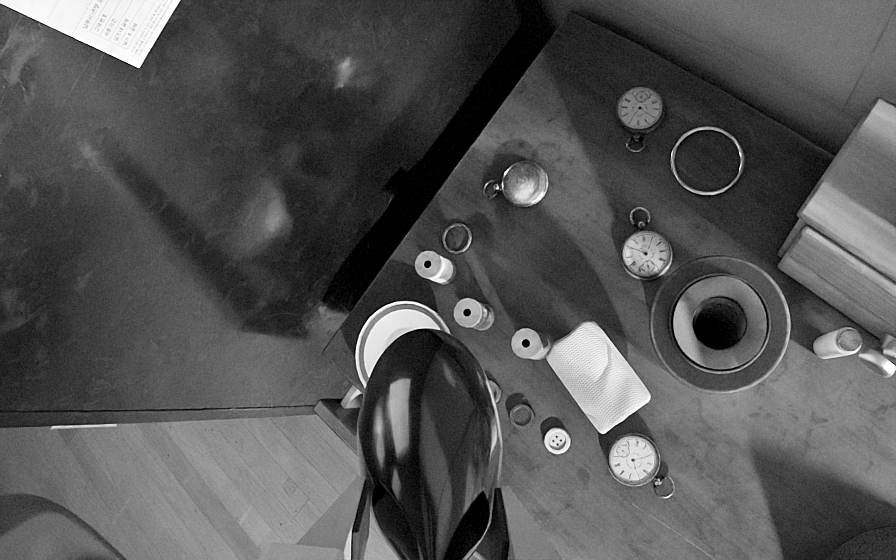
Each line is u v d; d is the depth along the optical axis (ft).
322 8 1.521
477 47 2.116
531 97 2.100
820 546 1.541
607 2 1.928
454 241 2.124
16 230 1.245
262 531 5.346
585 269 1.935
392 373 0.760
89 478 6.318
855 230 1.221
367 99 1.867
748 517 1.629
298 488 5.271
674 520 1.707
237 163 1.634
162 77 1.306
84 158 1.276
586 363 1.711
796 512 1.581
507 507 0.605
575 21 2.081
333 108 1.782
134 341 1.730
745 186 1.781
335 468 5.163
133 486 6.039
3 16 0.981
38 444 6.751
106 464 6.241
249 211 1.781
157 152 1.417
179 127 1.422
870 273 1.212
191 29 1.286
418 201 2.456
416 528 0.595
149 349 1.799
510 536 0.550
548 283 1.974
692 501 1.697
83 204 1.342
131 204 1.448
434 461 0.637
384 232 2.408
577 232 1.964
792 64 1.496
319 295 2.333
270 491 5.378
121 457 6.165
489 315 1.986
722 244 1.783
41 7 1.020
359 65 1.750
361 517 0.578
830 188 1.254
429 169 2.373
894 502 1.487
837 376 1.599
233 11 1.337
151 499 5.916
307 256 2.128
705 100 1.866
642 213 1.892
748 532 1.622
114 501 6.119
